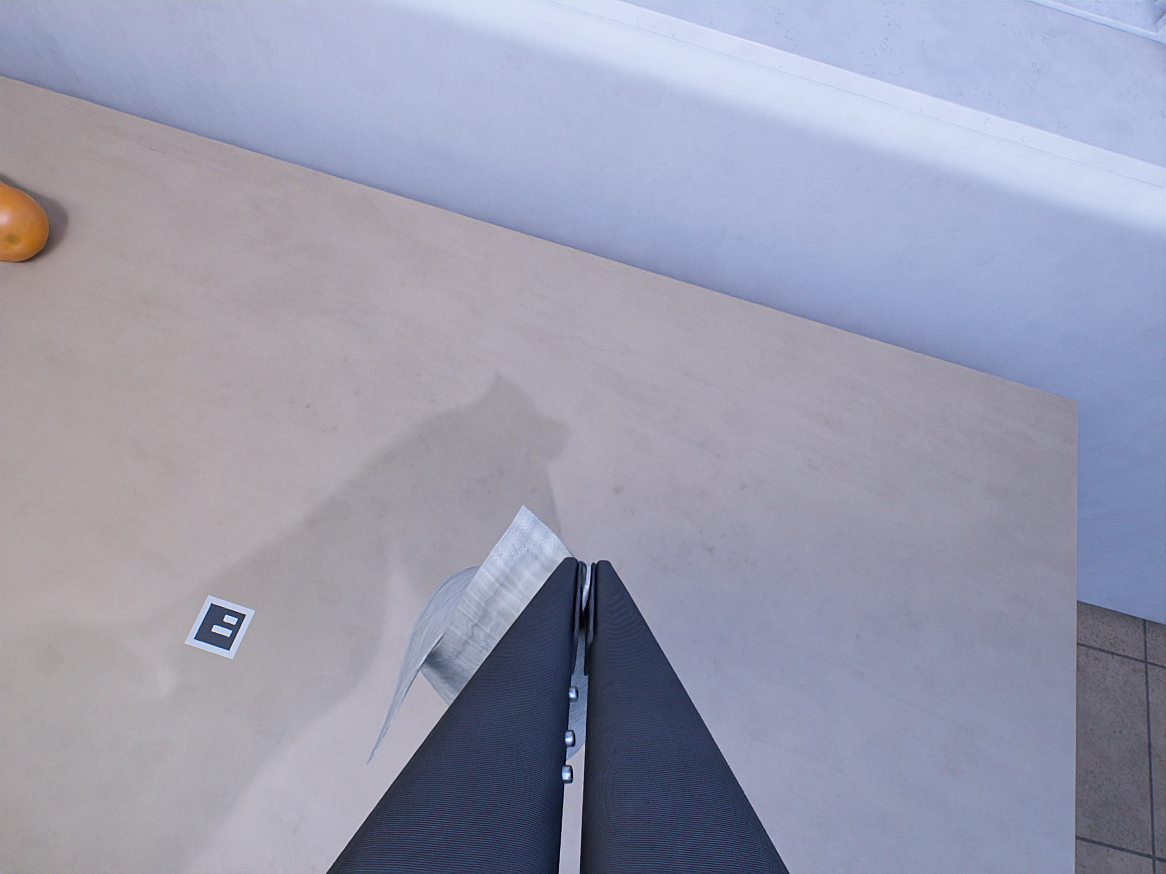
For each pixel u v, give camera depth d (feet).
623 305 2.587
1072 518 2.548
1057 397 2.709
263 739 1.983
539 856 0.400
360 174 2.888
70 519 2.102
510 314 2.514
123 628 2.027
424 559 2.200
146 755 1.933
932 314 2.844
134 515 2.129
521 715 0.473
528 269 2.583
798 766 2.149
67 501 2.117
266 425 2.270
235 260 2.441
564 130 2.422
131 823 1.879
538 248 2.618
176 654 2.023
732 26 1.875
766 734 2.167
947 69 1.930
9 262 2.332
